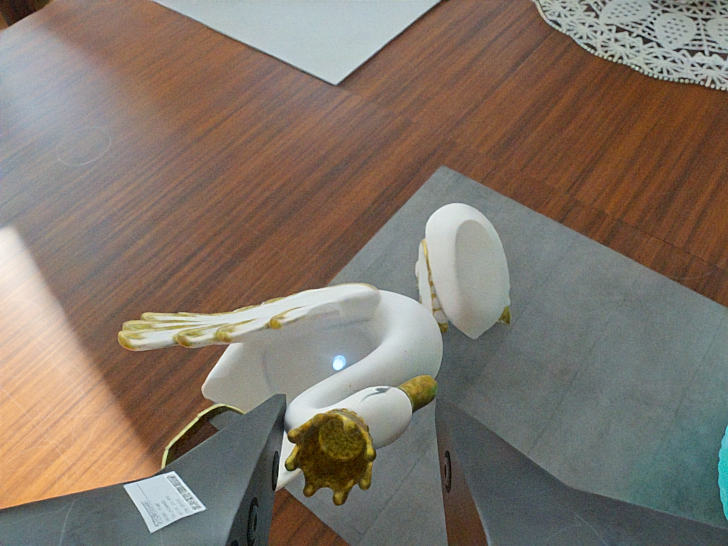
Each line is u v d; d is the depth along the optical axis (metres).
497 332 0.367
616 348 0.356
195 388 0.358
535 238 0.409
